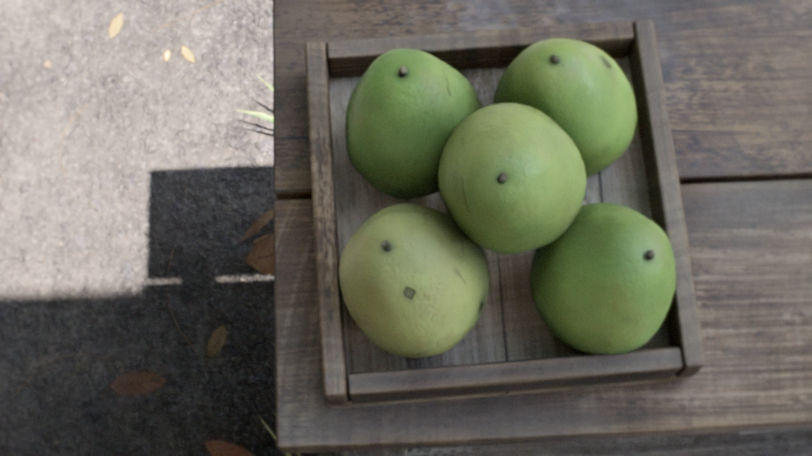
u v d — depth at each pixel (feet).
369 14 2.398
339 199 2.248
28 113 4.973
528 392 2.151
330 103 2.307
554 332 2.079
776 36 2.382
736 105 2.336
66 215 4.836
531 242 1.963
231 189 4.866
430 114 2.039
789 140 2.313
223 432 4.569
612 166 2.266
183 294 4.734
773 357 2.183
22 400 4.607
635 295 1.949
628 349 2.044
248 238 4.803
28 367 4.647
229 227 4.817
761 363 2.180
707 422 2.148
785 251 2.244
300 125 2.327
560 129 1.979
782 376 2.172
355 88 2.140
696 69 2.360
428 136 2.054
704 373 2.175
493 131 1.920
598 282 1.962
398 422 2.151
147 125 4.952
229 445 4.547
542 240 1.971
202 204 4.847
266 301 4.724
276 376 2.182
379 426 2.149
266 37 5.071
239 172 4.888
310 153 2.184
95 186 4.873
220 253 4.784
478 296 2.029
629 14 2.397
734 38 2.380
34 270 4.766
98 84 5.010
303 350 2.192
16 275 4.760
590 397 2.163
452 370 2.058
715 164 2.299
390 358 2.157
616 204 2.058
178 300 4.727
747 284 2.225
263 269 4.756
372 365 2.153
